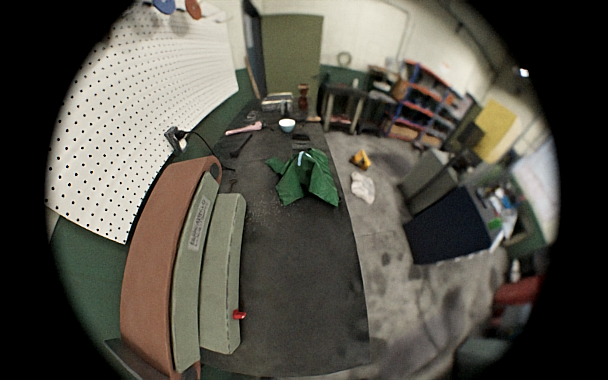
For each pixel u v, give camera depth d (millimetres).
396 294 896
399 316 761
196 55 255
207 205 223
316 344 198
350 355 173
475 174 580
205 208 216
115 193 114
